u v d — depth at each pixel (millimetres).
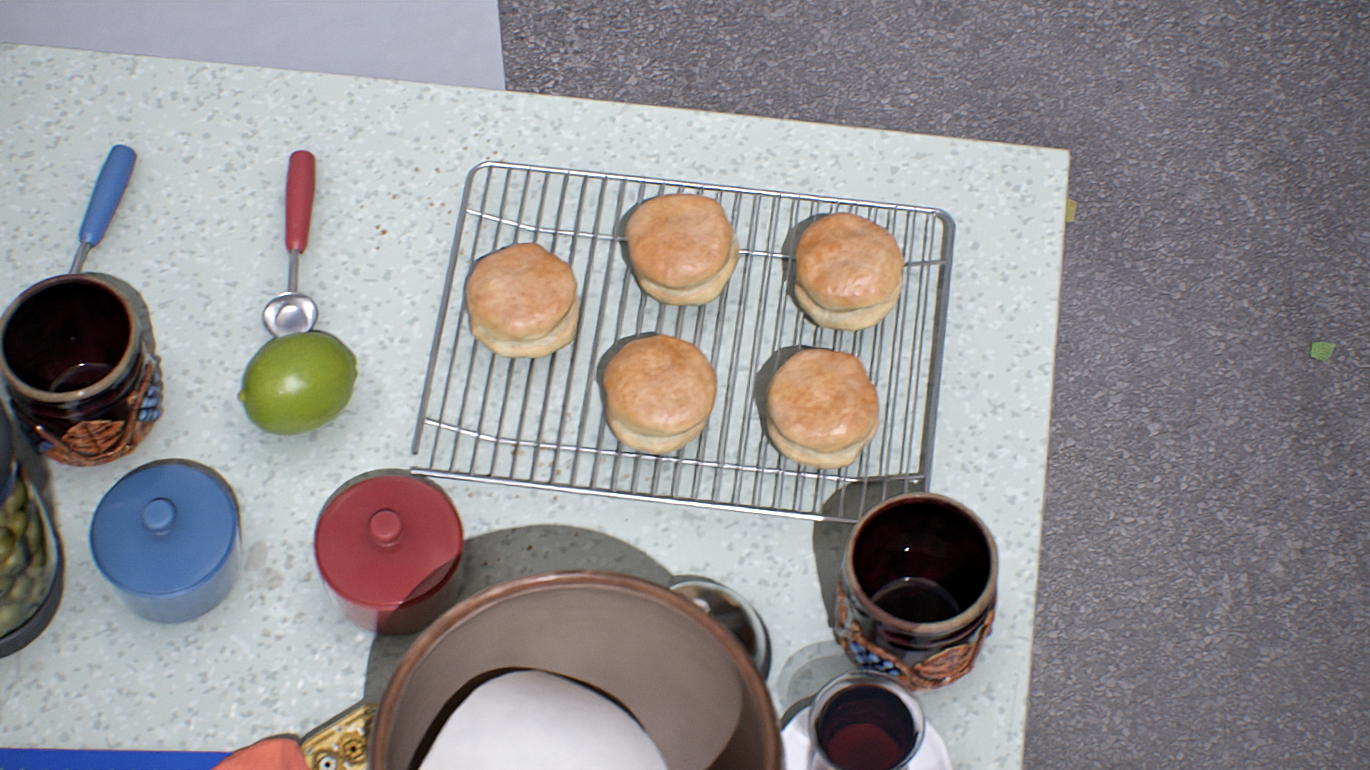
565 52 2831
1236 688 2488
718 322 1782
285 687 1661
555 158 1843
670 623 1498
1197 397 2633
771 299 1790
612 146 1848
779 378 1695
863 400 1686
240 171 1840
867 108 2795
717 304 1788
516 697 1488
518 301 1719
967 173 1836
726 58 2826
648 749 1502
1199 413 2625
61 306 1709
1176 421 2621
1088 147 2772
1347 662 2499
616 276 1799
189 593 1646
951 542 1644
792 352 1771
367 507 1664
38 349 1727
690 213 1752
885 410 1750
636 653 1541
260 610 1685
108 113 1864
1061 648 2508
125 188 1827
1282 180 2752
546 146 1848
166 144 1851
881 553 1658
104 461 1709
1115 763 2454
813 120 2789
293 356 1698
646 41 2837
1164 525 2568
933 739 1620
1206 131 2781
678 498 1721
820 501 1699
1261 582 2539
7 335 1680
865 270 1727
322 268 1803
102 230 1805
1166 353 2656
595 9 2857
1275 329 2669
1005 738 1643
